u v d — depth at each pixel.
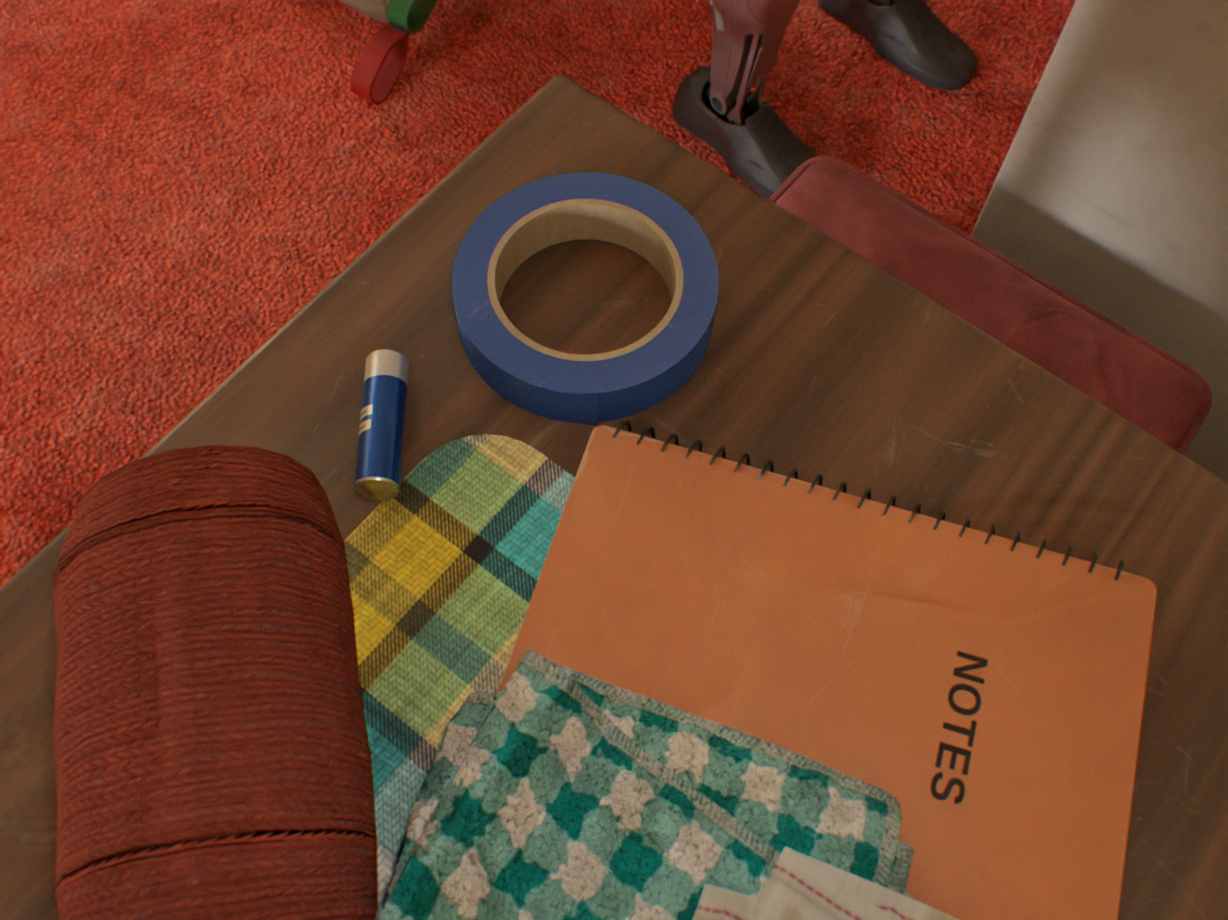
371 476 0.373
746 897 0.303
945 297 0.815
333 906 0.276
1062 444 0.401
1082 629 0.359
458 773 0.312
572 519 0.373
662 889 0.307
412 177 1.242
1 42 1.320
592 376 0.387
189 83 1.296
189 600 0.292
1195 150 0.754
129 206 1.222
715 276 0.405
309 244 1.203
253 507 0.309
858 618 0.359
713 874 0.306
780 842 0.314
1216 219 0.781
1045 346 0.799
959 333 0.420
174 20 1.337
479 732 0.319
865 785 0.328
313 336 0.416
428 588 0.373
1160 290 0.856
